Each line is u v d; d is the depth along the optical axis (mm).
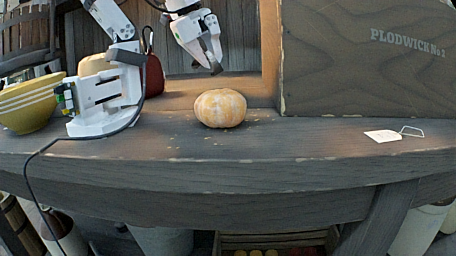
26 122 283
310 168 203
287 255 725
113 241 804
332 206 252
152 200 265
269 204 255
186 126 289
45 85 284
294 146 222
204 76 704
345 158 197
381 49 257
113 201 273
